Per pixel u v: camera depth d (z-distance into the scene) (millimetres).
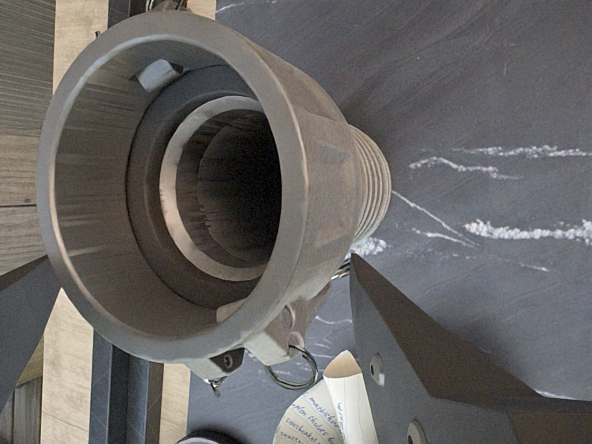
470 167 178
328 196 103
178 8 116
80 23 267
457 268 182
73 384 287
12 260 855
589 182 162
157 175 142
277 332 104
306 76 118
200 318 120
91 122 123
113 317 112
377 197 171
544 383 171
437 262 185
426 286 188
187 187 151
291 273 90
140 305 121
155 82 122
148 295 127
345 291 203
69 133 119
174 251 139
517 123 170
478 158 177
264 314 93
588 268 163
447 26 179
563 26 162
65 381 290
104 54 108
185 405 249
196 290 132
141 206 139
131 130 136
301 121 89
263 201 193
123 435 253
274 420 223
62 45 275
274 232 186
